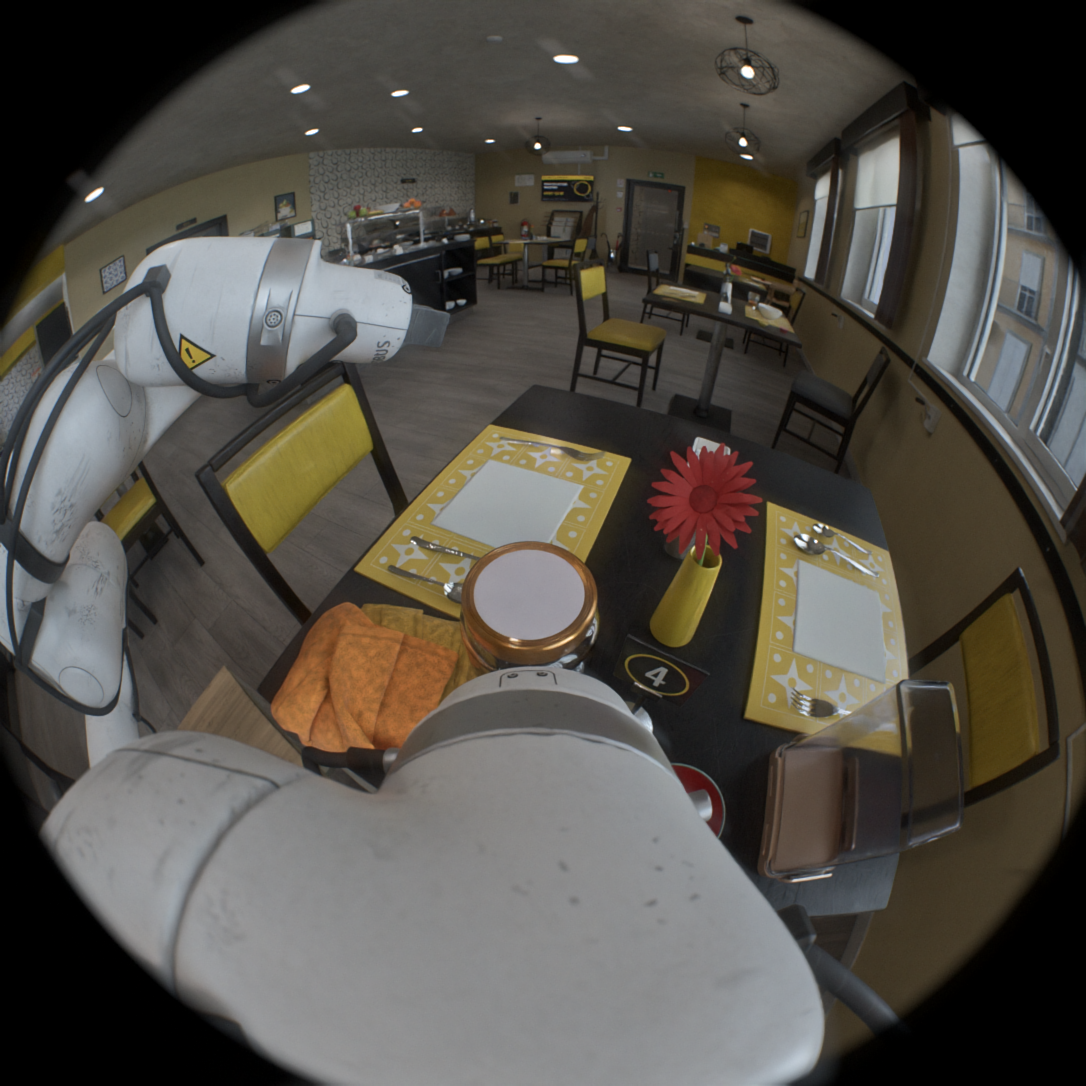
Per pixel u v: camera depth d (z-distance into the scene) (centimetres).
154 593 124.0
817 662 39.7
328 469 75.1
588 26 67.4
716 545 24.3
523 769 5.6
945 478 99.0
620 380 260.8
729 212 472.9
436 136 345.9
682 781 30.3
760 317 166.0
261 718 44.8
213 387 12.2
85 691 9.4
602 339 203.7
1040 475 48.5
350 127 212.9
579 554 50.9
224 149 113.3
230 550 146.3
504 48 100.0
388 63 91.3
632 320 379.6
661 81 145.8
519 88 188.4
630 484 61.7
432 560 49.6
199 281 8.3
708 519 25.2
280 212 284.0
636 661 26.2
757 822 28.2
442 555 50.2
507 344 308.1
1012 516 55.6
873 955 28.5
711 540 25.0
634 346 198.4
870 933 38.0
